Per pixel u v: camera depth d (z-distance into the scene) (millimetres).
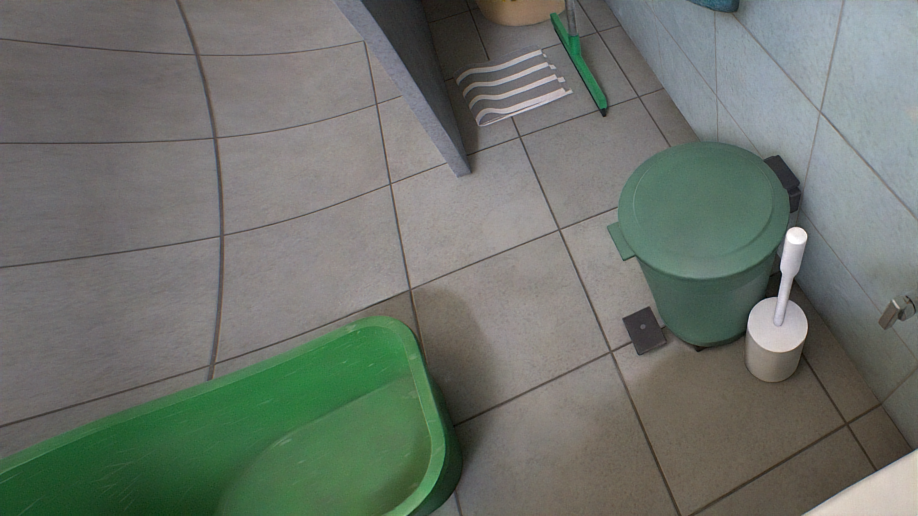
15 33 1241
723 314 723
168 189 1049
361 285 934
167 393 833
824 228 745
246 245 980
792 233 539
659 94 1228
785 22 613
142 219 1009
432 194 1053
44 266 955
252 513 735
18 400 842
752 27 695
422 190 1059
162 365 857
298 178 1075
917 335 633
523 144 1133
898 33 449
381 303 914
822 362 863
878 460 779
